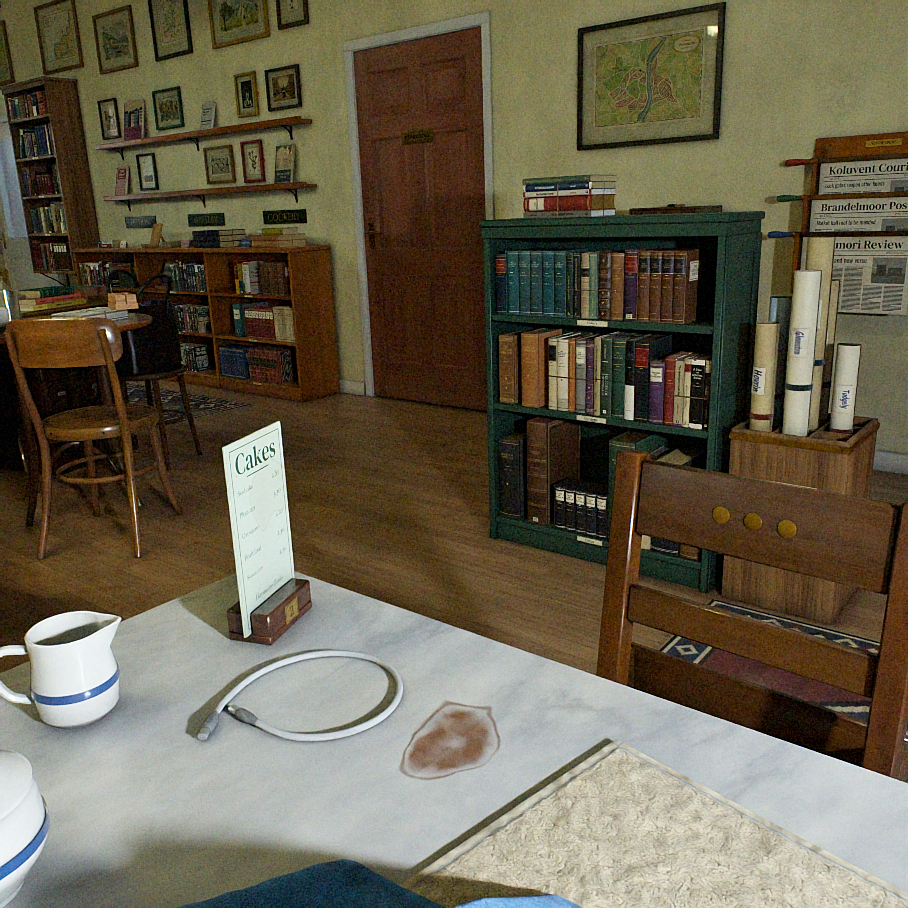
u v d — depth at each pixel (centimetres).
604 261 249.7
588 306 256.8
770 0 342.8
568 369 266.7
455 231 469.9
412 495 349.9
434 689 76.3
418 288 496.2
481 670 79.1
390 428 459.3
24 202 711.4
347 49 484.7
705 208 357.5
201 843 58.5
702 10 358.1
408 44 459.1
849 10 326.4
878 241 318.1
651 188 392.9
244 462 82.6
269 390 550.0
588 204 252.6
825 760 64.7
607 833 57.4
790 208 357.1
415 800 62.0
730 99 361.6
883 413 353.6
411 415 486.7
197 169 596.9
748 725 112.8
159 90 598.9
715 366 234.2
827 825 58.0
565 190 256.2
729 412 245.6
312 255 519.7
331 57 495.0
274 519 88.7
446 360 496.9
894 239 314.6
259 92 539.5
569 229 251.7
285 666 81.1
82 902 53.8
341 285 535.1
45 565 292.4
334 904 51.2
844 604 240.7
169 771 66.3
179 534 316.5
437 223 476.4
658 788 61.7
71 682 70.5
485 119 438.4
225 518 331.4
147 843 58.7
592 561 277.9
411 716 72.3
